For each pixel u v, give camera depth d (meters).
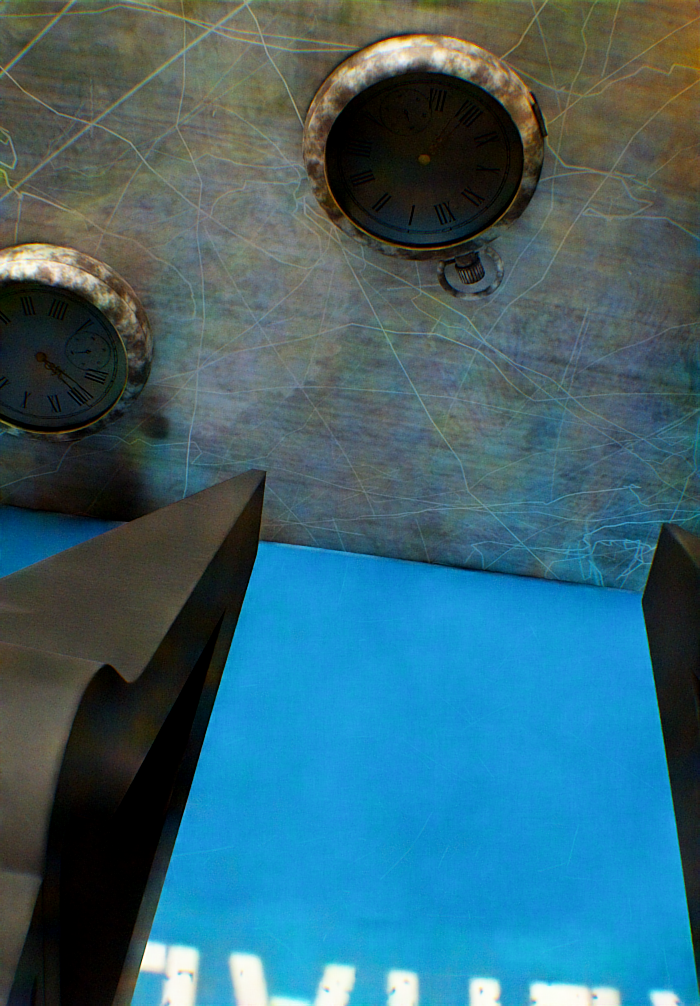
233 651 0.340
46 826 0.083
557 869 0.303
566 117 0.300
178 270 0.327
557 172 0.309
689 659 0.144
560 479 0.363
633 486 0.363
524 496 0.366
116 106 0.301
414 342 0.338
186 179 0.312
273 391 0.348
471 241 0.302
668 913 0.298
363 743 0.324
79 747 0.088
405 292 0.329
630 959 0.287
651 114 0.299
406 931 0.285
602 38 0.288
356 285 0.329
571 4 0.283
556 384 0.344
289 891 0.289
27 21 0.289
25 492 0.370
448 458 0.359
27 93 0.299
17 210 0.318
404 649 0.350
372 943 0.282
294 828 0.302
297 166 0.310
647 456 0.357
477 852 0.304
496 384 0.345
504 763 0.325
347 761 0.319
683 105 0.297
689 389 0.344
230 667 0.336
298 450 0.359
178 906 0.282
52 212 0.318
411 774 0.319
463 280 0.314
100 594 0.117
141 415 0.354
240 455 0.361
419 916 0.289
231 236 0.321
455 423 0.353
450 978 0.278
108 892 0.122
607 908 0.297
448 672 0.346
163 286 0.330
